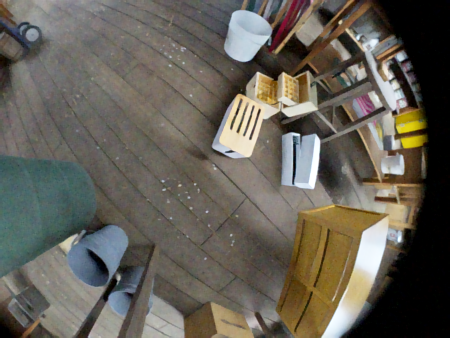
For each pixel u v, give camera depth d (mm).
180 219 759
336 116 855
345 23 305
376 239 277
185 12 970
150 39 920
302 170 652
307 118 844
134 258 724
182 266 718
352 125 458
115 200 769
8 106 862
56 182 502
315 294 401
